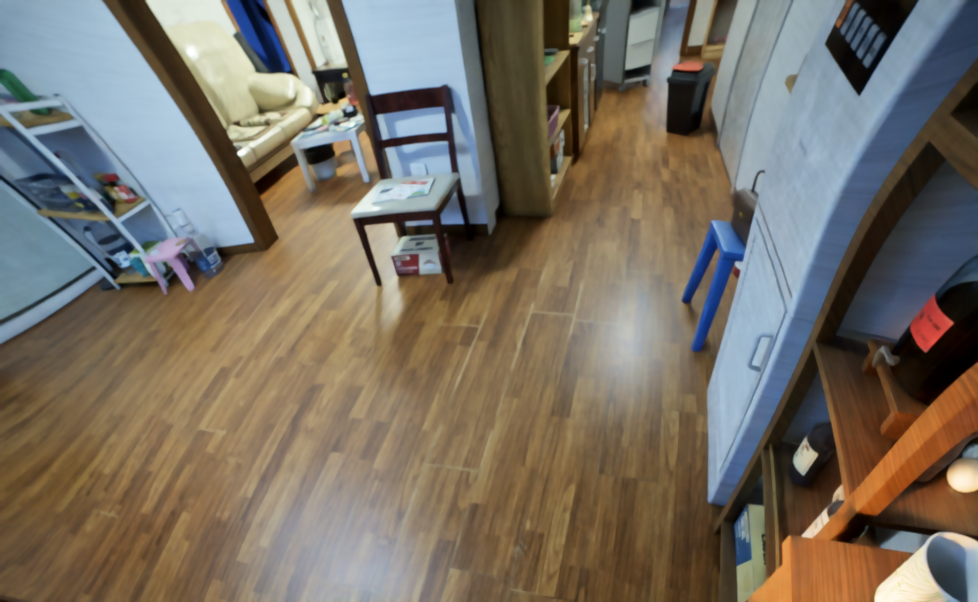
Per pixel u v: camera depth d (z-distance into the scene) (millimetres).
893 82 503
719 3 4613
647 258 2209
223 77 3296
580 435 1654
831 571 471
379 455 1690
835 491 944
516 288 2138
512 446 1655
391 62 1669
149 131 2135
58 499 1771
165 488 1727
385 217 1913
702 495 1487
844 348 719
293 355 2058
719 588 1235
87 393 2183
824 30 728
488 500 1551
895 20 537
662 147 3132
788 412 902
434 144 1991
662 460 1570
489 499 1553
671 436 1618
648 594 1338
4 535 1687
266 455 1751
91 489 1781
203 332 2306
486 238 2425
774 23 2060
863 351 713
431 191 1910
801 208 724
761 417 1078
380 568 1458
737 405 1224
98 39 1898
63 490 1799
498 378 1832
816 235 661
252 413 1887
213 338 2253
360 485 1630
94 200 2221
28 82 2145
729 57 2975
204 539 1574
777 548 869
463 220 2299
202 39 3212
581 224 2437
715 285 1585
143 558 1554
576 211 2530
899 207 507
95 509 1714
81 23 1879
